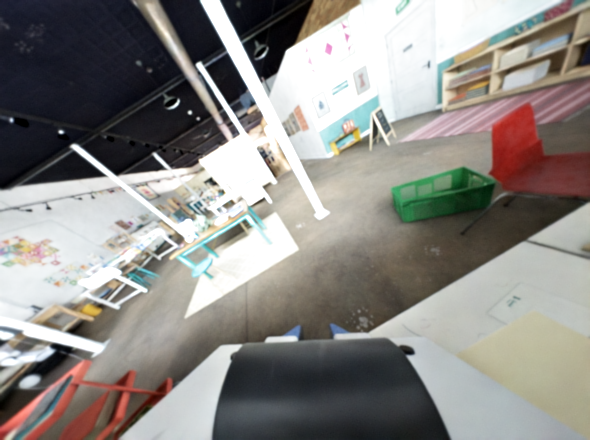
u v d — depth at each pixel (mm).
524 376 113
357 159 3623
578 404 97
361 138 4987
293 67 3865
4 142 3220
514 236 1013
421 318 400
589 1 1773
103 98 3592
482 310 360
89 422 901
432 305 409
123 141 5675
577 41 1865
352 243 1651
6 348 2590
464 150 1960
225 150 5359
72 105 3323
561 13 1894
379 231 1600
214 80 5419
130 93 3895
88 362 990
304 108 4552
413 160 2371
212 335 1596
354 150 4316
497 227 1102
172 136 7731
